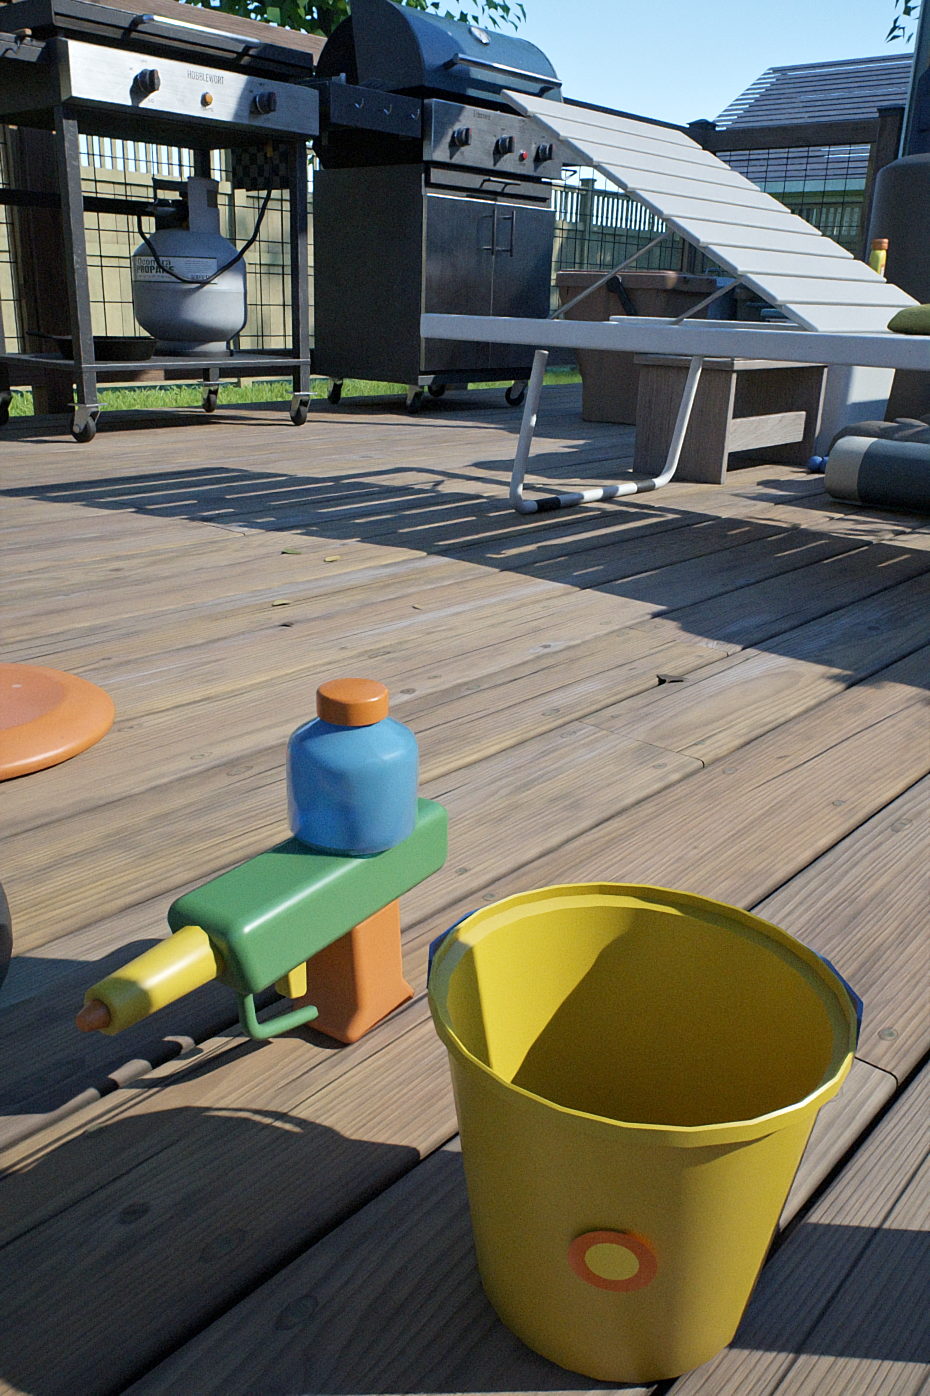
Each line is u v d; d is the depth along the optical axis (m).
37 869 0.767
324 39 3.767
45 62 2.489
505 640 1.310
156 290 3.024
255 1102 0.556
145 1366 0.424
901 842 0.848
